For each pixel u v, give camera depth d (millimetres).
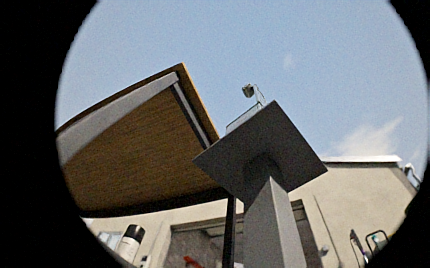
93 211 1031
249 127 525
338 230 2330
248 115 702
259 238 339
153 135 736
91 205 1016
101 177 872
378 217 2219
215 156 578
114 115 286
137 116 694
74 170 861
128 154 788
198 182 866
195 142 752
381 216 2208
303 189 3231
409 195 2218
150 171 837
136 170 836
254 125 522
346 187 2907
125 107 319
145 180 868
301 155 575
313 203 2894
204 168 603
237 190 654
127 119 700
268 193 421
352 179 2996
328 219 2542
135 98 354
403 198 2244
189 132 728
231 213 704
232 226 648
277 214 359
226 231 635
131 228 480
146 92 398
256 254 314
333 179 3166
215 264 1477
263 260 295
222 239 5293
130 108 332
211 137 740
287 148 562
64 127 722
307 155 575
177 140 748
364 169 3069
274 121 516
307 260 6228
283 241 307
